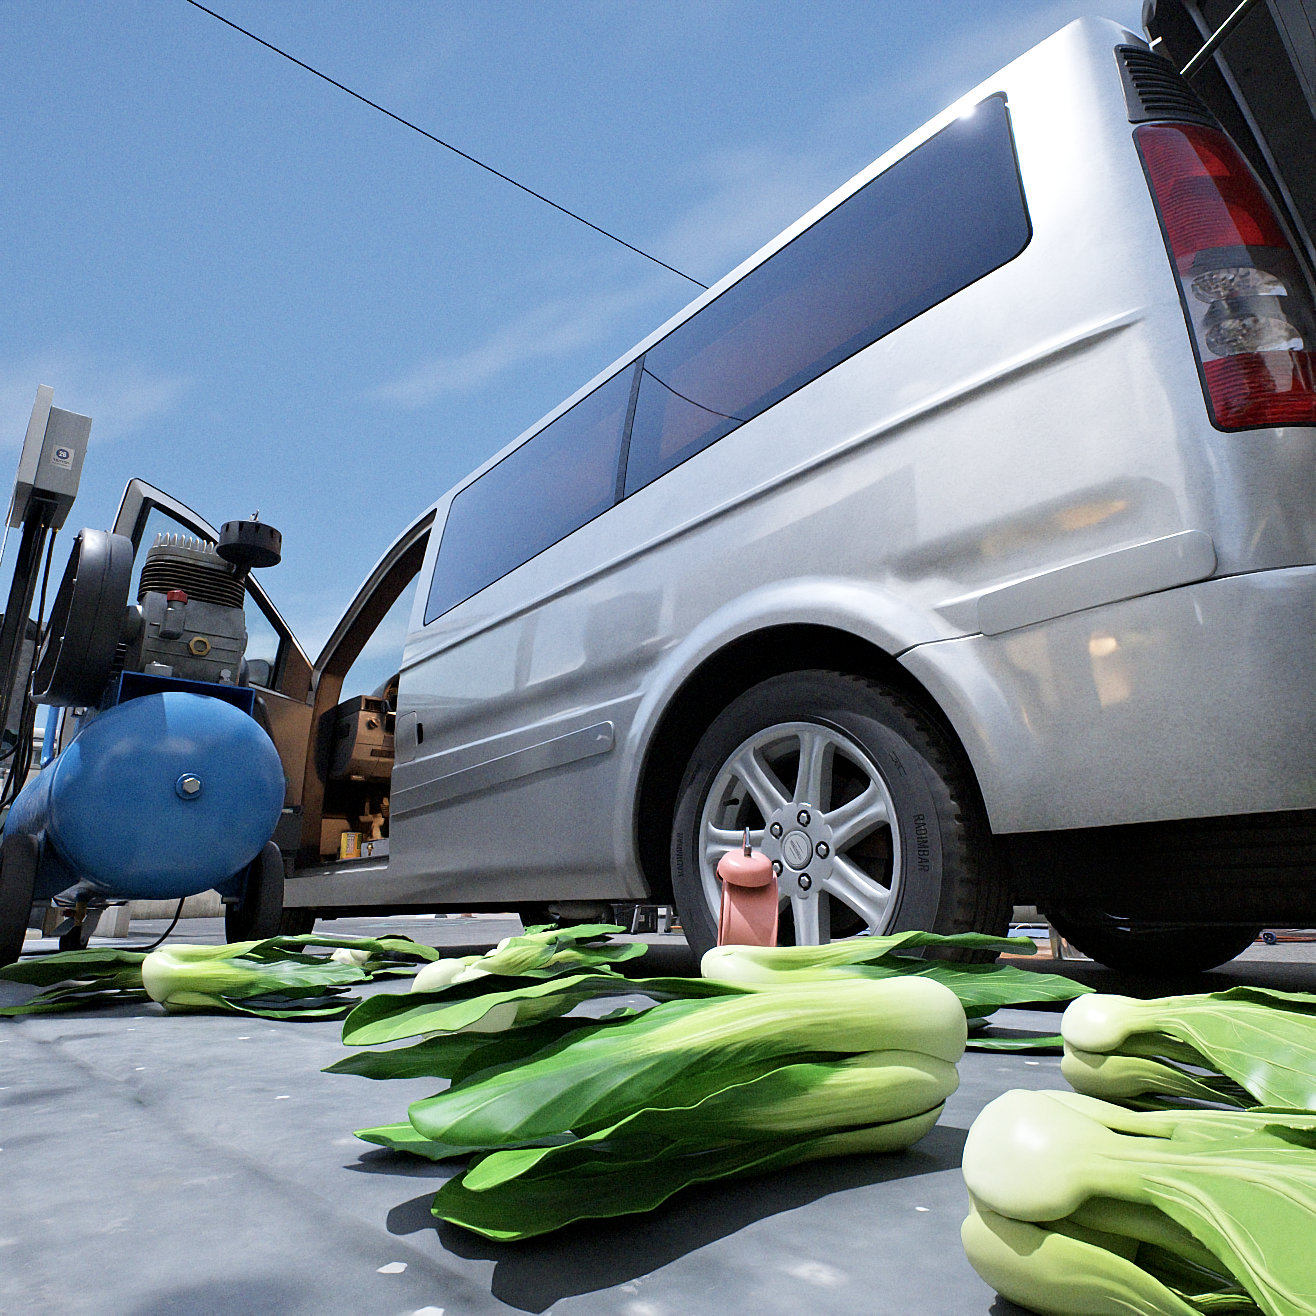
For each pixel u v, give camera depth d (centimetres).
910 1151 31.4
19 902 127.0
